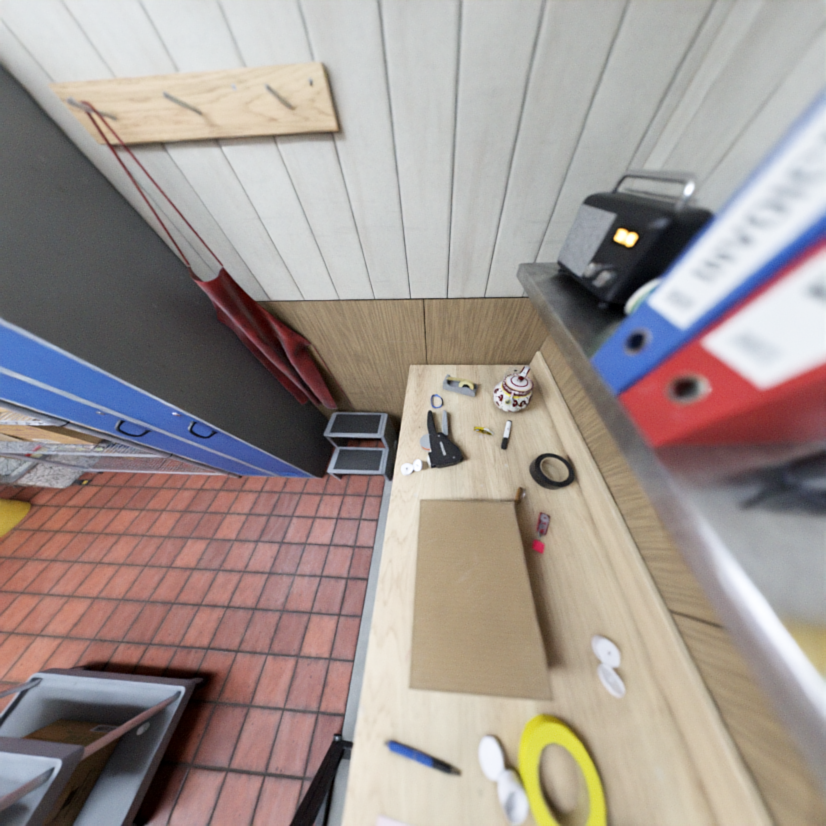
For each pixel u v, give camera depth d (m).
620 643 0.437
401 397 1.319
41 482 1.452
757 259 0.154
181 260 0.683
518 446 0.732
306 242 0.631
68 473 1.558
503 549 0.464
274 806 0.764
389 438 1.470
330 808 0.758
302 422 1.308
